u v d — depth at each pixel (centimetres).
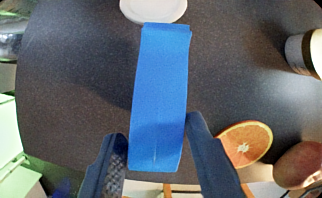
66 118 16.0
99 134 16.5
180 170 18.1
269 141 16.6
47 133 16.5
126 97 15.4
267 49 14.1
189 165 17.9
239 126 15.8
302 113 16.3
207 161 6.4
